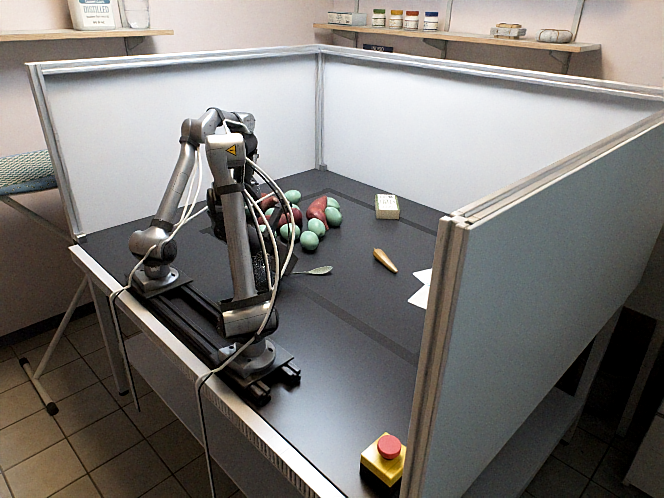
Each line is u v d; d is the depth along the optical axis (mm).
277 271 966
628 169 808
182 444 1710
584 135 1399
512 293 605
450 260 476
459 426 648
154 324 1192
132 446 1699
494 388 704
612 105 1322
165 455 1668
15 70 1806
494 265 525
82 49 1941
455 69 1591
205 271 1417
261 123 1960
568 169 615
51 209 2074
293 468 842
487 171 1662
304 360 1086
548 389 1006
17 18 1754
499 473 1379
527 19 2061
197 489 1558
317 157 2244
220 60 1699
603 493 1583
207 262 1464
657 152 928
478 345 583
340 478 824
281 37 2605
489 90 1561
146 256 1225
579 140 1413
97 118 1503
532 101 1474
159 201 1759
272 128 2009
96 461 1640
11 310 2105
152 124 1636
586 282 893
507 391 766
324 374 1048
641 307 1559
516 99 1508
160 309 1207
